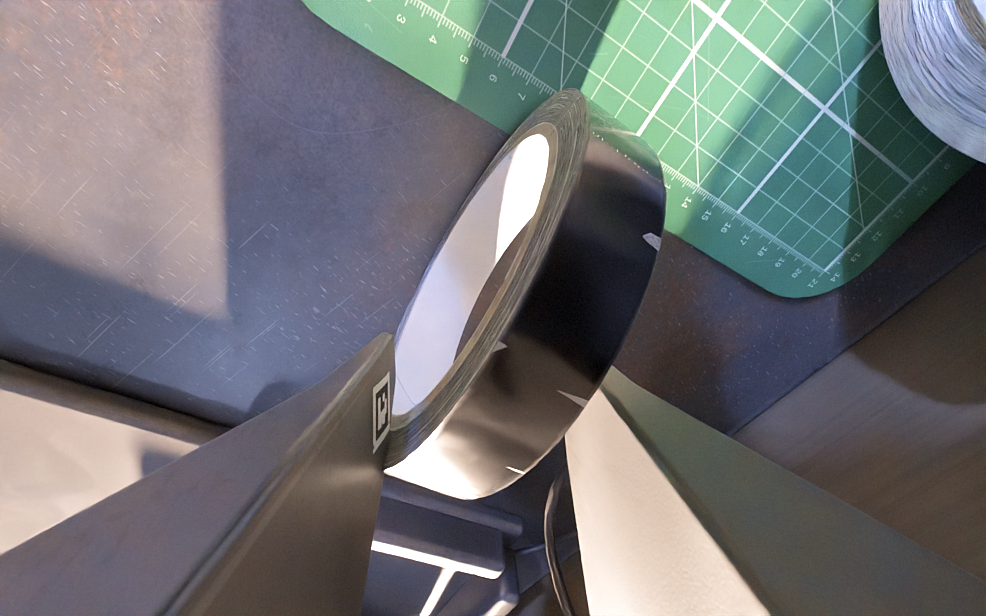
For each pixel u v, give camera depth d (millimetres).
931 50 112
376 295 167
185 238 151
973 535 138
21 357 169
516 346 64
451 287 149
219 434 186
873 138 148
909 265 179
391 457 84
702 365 197
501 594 210
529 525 246
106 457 182
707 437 56
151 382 179
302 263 159
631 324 69
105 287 158
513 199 137
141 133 134
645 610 54
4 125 130
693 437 56
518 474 77
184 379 180
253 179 143
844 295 184
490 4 122
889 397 174
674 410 63
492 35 125
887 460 165
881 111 144
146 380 179
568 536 245
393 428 93
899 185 157
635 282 69
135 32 122
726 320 185
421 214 153
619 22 126
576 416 71
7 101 127
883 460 166
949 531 142
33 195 141
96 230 148
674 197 153
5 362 166
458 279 150
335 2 119
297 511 50
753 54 133
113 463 184
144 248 152
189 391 183
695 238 162
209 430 186
